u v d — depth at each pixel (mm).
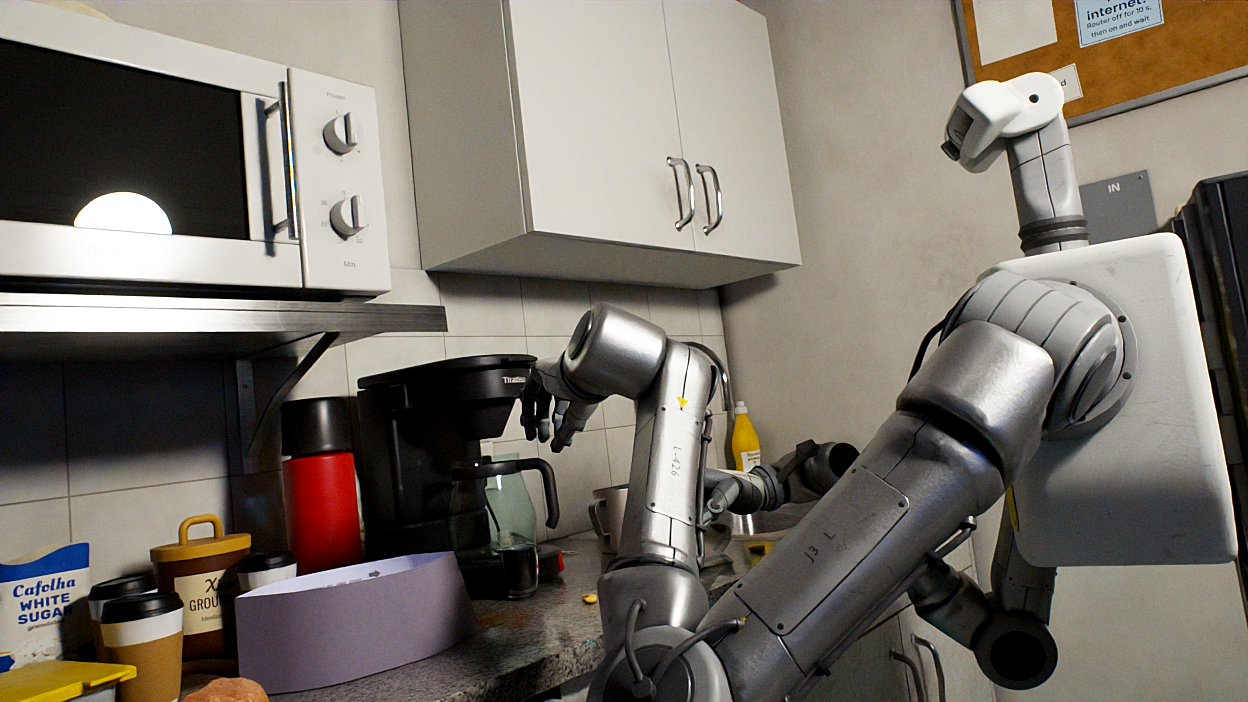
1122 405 674
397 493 1208
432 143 1468
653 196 1542
